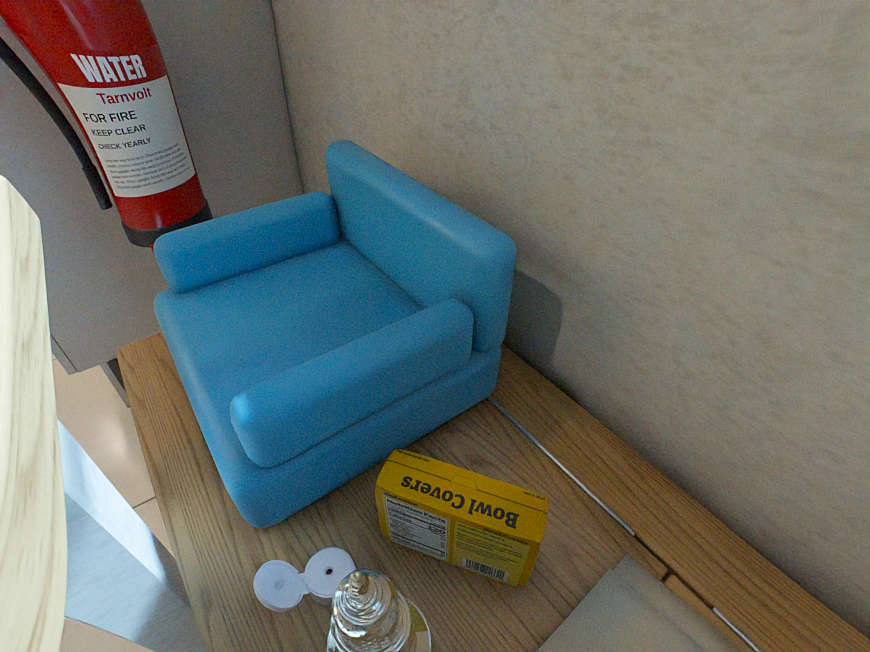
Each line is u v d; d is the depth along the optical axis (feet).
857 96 0.801
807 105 0.846
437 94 1.738
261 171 3.160
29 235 0.770
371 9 1.854
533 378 1.788
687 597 1.184
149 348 1.894
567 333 1.669
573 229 1.456
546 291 1.671
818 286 0.945
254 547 1.284
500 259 1.242
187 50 2.491
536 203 1.542
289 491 1.230
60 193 2.492
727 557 1.263
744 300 1.099
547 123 1.376
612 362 1.545
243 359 1.443
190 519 1.339
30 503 0.386
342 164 1.726
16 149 2.314
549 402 1.698
